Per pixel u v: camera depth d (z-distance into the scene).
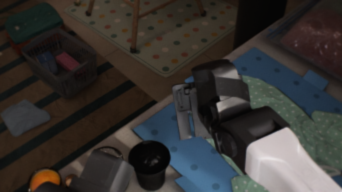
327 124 0.953
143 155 0.787
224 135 0.481
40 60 2.077
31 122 1.911
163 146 0.818
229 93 0.503
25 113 1.952
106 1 2.690
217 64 0.533
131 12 2.590
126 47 2.337
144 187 0.839
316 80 1.059
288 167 0.417
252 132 0.467
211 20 2.518
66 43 2.208
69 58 2.208
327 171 0.863
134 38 2.252
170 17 2.544
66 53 2.229
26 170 1.741
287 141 0.445
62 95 2.028
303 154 0.429
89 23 2.513
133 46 2.277
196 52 2.298
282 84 1.059
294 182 0.400
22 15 2.328
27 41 2.244
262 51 1.166
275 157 0.428
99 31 2.451
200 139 0.934
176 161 0.892
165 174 0.876
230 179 0.857
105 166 0.461
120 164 0.480
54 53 2.260
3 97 2.062
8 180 1.702
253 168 0.454
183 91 0.653
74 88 2.097
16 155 1.798
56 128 1.911
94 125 1.923
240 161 0.481
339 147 0.906
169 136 0.941
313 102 1.012
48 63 2.086
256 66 1.109
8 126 1.901
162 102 1.027
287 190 0.410
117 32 2.440
